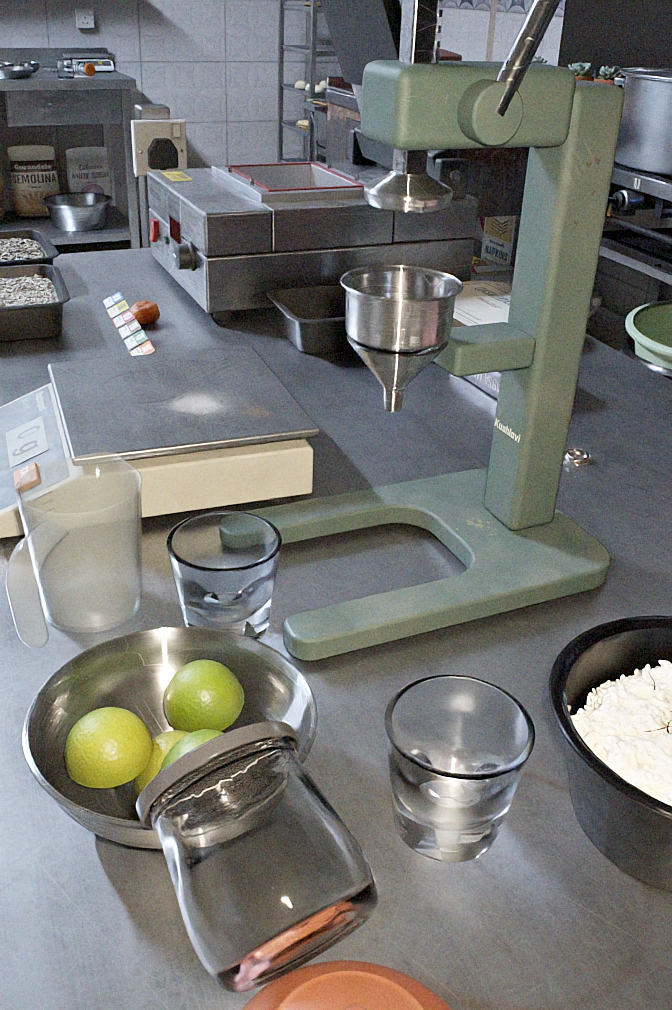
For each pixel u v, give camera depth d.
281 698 0.521
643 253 2.634
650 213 3.349
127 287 1.292
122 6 4.498
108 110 4.085
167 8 4.578
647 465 0.858
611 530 0.752
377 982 0.349
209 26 4.692
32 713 0.473
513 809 0.493
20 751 0.517
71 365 0.842
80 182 4.592
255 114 4.990
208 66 4.783
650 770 0.439
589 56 3.502
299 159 5.038
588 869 0.459
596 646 0.507
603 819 0.447
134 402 0.774
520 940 0.423
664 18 3.111
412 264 1.234
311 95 4.459
